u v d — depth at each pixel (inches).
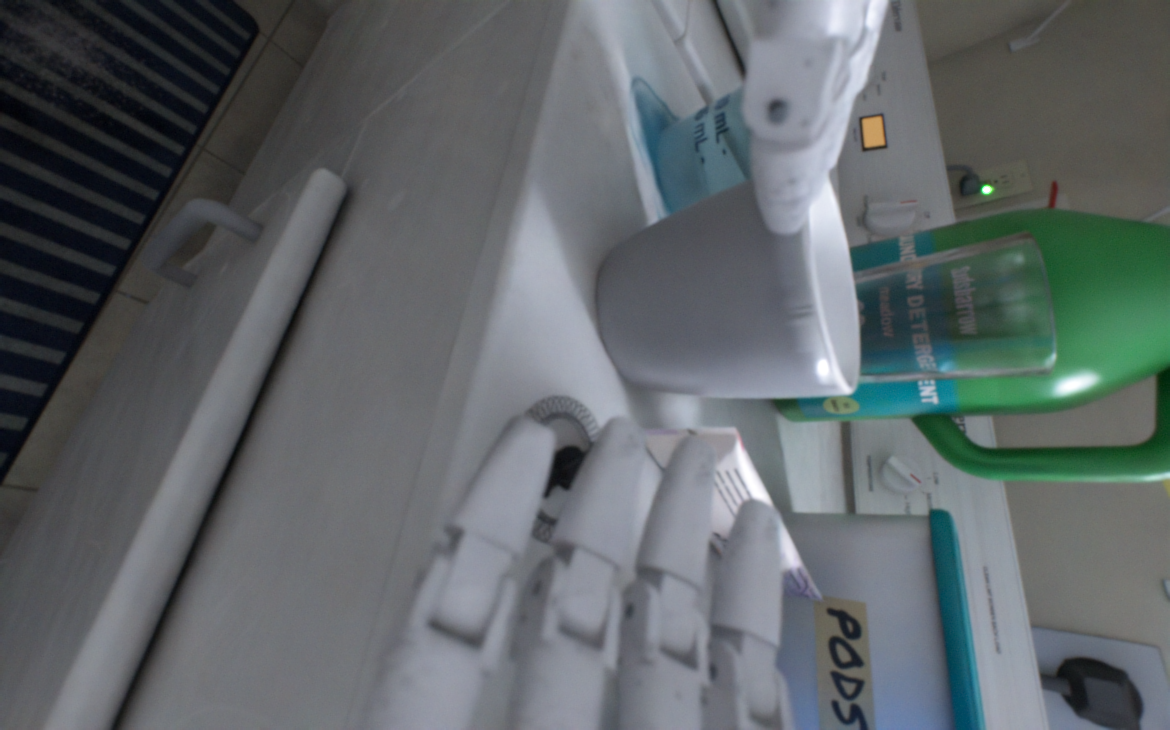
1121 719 19.67
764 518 4.26
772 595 3.91
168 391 11.62
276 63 39.01
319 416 8.20
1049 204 27.97
